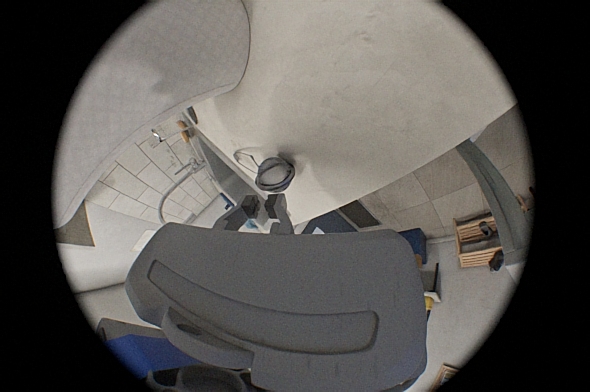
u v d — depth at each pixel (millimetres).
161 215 367
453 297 315
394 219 1125
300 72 67
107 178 145
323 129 95
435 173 570
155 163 332
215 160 528
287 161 155
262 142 157
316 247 54
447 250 624
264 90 94
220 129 199
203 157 472
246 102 117
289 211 277
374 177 96
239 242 61
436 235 810
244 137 173
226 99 129
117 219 227
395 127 59
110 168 147
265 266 50
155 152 306
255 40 55
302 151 128
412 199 838
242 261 53
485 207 298
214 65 57
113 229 210
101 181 124
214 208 1018
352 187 121
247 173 269
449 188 527
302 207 223
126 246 300
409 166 68
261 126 135
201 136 293
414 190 779
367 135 76
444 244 691
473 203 389
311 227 1498
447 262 559
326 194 156
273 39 51
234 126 166
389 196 999
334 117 82
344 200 142
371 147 80
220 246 60
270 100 100
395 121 56
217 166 574
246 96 110
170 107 59
